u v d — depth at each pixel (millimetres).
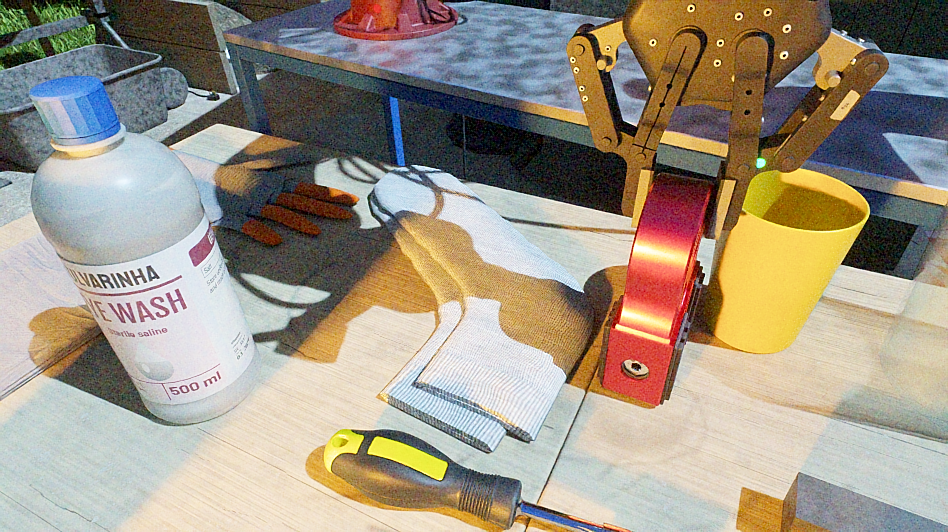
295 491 300
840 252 314
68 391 359
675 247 279
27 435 334
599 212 507
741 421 328
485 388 330
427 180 529
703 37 251
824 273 323
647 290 297
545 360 348
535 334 364
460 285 409
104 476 311
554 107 674
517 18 979
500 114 725
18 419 343
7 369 366
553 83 732
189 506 296
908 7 1354
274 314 411
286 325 401
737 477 300
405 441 286
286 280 441
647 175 295
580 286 426
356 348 381
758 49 240
